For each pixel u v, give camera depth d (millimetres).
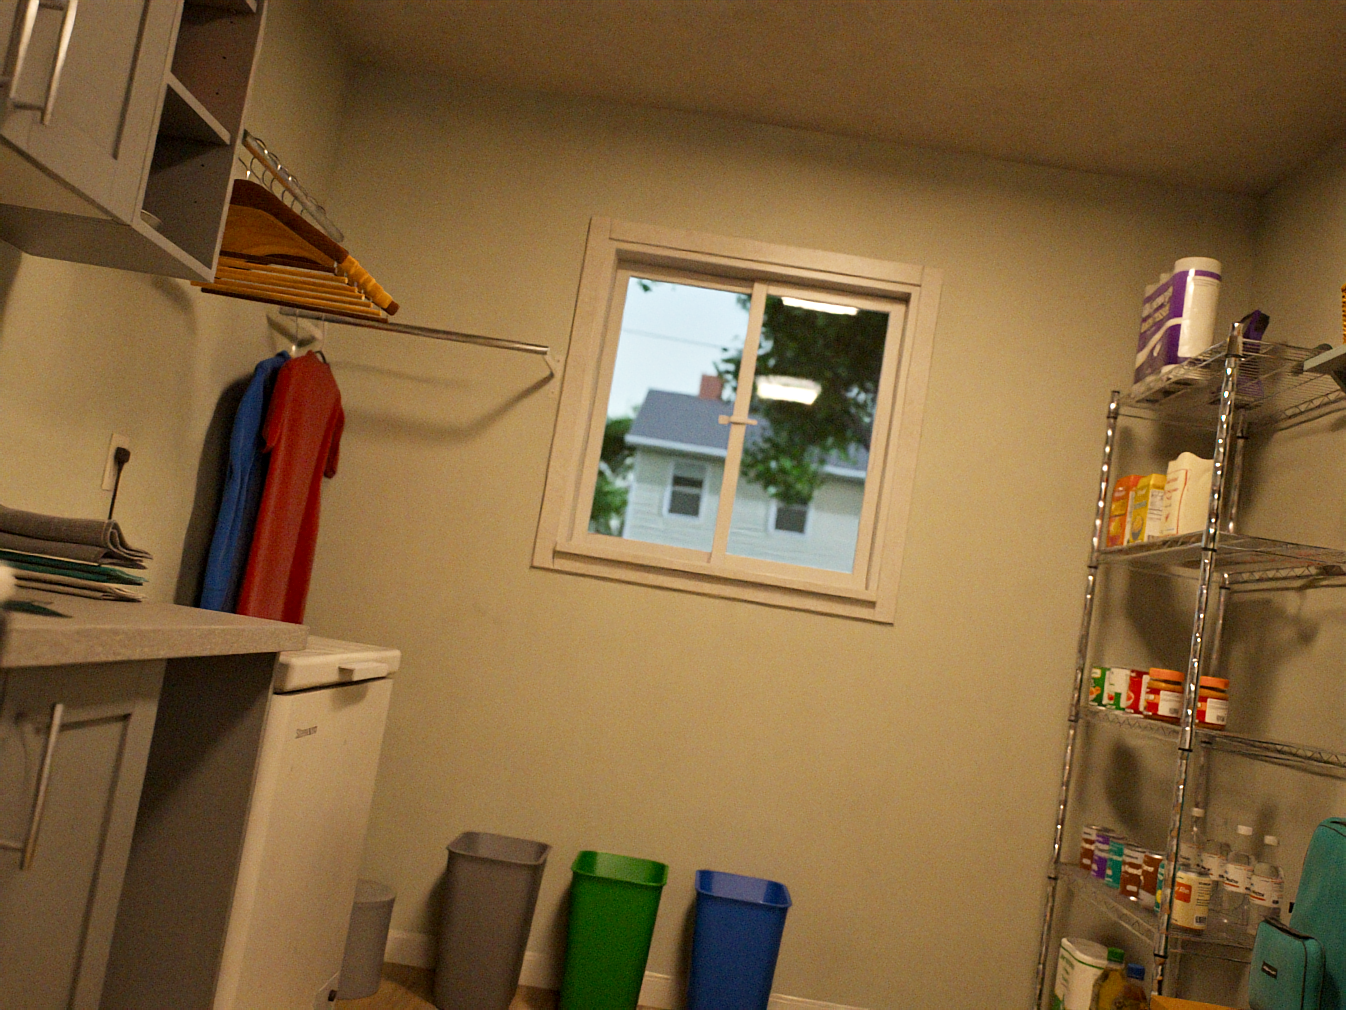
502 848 3252
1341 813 2531
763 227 3456
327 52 3303
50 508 2295
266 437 2890
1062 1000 2987
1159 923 2410
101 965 1536
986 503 3373
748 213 3460
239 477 2870
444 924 2983
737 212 3461
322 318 3142
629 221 3450
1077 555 3356
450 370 3429
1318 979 2047
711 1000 2949
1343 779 2544
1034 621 3340
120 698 1474
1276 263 3276
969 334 3418
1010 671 3328
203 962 1950
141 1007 1944
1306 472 2920
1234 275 3424
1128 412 3391
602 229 3449
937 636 3340
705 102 3401
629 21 3007
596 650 3349
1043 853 3281
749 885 3235
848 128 3421
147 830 1971
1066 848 3282
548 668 3347
